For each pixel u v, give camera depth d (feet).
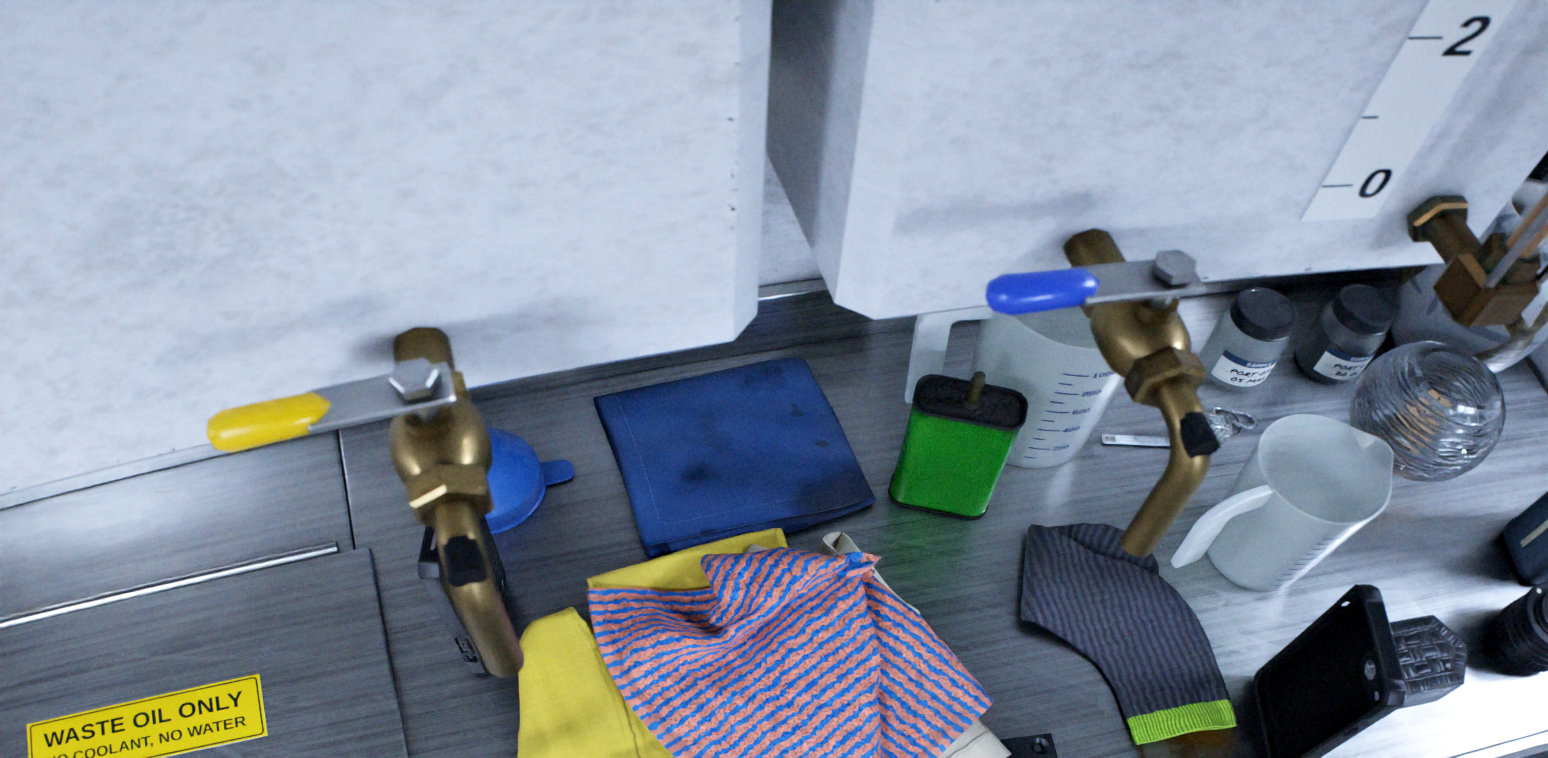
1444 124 1.239
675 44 0.983
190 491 2.824
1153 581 2.704
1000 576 2.739
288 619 2.671
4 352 1.150
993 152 1.203
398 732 2.574
